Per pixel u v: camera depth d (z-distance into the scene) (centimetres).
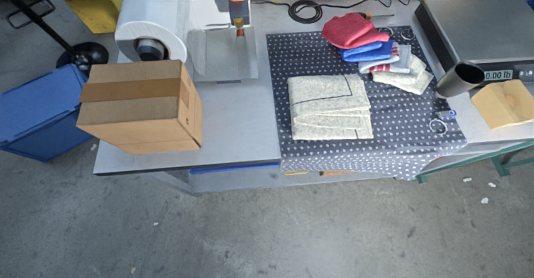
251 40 71.3
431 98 66.7
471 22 69.8
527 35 67.6
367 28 66.9
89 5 173.2
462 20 70.1
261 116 64.3
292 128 61.6
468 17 70.6
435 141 61.1
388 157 61.7
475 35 67.6
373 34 66.7
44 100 133.7
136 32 48.5
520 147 89.3
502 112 58.8
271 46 74.6
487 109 62.6
